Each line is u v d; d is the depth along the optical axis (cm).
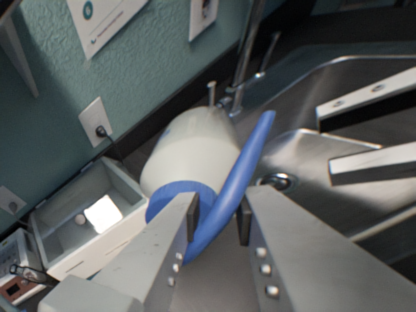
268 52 38.3
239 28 45.3
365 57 36.4
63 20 33.5
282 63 45.5
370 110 7.5
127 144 58.1
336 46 40.0
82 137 52.5
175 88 51.3
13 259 58.6
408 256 23.6
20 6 30.5
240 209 5.8
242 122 45.5
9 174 53.2
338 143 45.7
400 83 6.9
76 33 35.4
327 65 40.0
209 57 48.1
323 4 48.2
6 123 42.9
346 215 39.5
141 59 42.8
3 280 56.5
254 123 47.1
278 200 5.1
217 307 31.7
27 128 45.4
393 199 36.9
